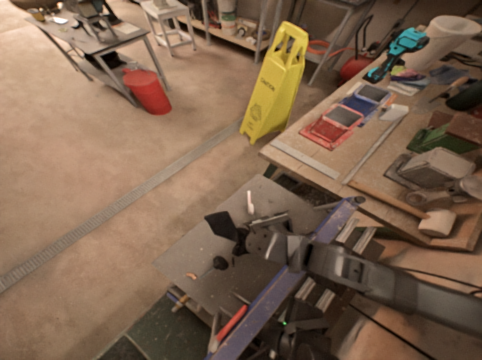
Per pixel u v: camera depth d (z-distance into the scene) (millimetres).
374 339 433
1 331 1009
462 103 706
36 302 1073
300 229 598
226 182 1468
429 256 500
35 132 1645
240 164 1550
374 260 561
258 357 425
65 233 1255
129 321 1045
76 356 971
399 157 612
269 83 1072
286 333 323
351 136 662
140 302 1087
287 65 917
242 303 501
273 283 348
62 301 1079
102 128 1688
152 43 2354
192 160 1550
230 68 2158
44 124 1691
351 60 1753
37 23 1376
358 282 211
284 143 639
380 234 669
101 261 1182
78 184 1425
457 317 169
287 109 1320
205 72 2110
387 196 524
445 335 346
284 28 844
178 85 1993
